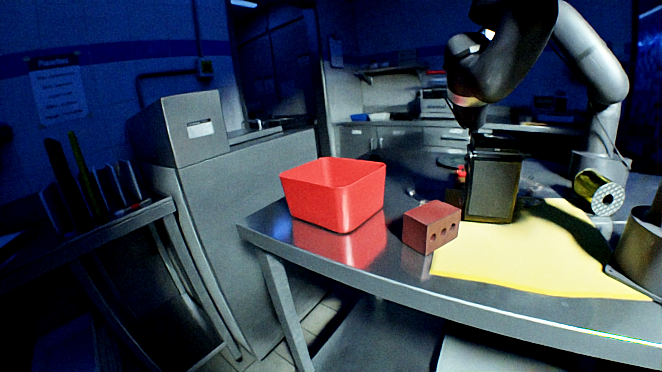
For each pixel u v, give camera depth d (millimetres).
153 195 749
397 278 285
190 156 631
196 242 740
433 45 2004
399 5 2016
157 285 1122
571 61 330
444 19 1837
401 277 285
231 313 838
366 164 484
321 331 1144
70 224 574
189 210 660
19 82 522
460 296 237
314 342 1082
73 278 767
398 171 673
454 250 313
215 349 868
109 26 752
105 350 669
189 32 1072
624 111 1168
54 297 691
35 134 609
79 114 741
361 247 359
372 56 2419
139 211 591
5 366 473
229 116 1392
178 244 721
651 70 2075
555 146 1646
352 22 2335
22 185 588
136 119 759
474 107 330
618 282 176
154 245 1104
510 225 342
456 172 558
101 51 756
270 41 3138
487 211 339
